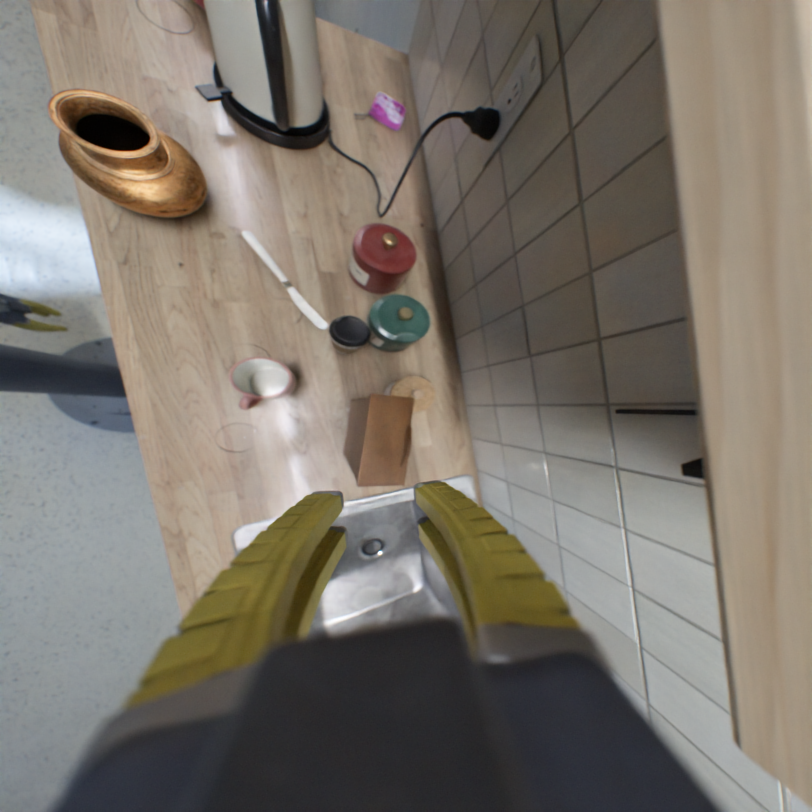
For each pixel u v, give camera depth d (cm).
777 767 7.6
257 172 44.5
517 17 31.1
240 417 43.4
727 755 25.4
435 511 12.1
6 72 95.6
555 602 6.4
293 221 46.4
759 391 6.6
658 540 27.5
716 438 7.5
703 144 6.7
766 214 6.0
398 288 53.3
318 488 47.7
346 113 49.8
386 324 42.9
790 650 6.9
